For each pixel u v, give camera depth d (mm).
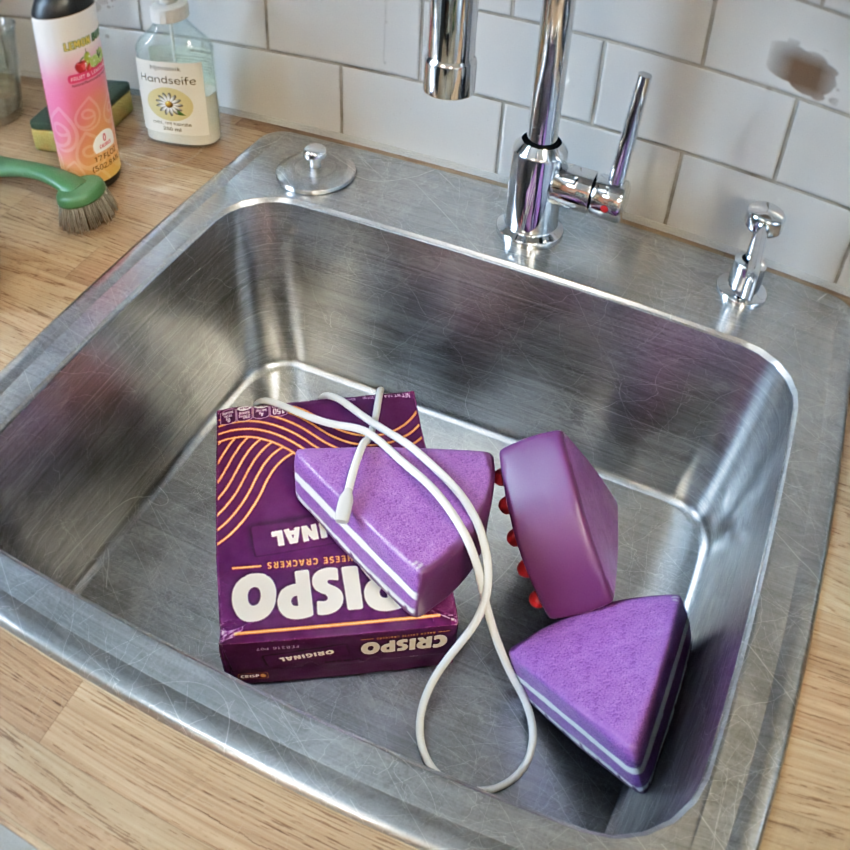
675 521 709
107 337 599
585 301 641
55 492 590
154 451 695
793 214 633
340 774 388
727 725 408
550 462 579
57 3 575
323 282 740
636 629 546
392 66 699
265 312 772
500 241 668
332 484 571
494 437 763
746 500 609
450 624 571
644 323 631
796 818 374
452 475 585
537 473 581
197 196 696
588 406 703
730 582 544
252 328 775
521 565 591
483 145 717
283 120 785
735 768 392
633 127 575
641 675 507
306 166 718
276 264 741
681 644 549
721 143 621
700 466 689
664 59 595
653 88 616
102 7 771
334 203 695
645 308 624
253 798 379
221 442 661
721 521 672
